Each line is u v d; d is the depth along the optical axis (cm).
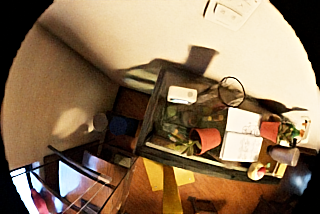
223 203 134.9
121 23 26.4
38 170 42.4
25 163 30.8
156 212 136.6
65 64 48.4
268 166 42.8
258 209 125.2
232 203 134.6
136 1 17.6
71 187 50.7
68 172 50.7
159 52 39.1
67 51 45.6
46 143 48.4
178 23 22.6
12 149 21.0
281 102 35.1
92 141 104.7
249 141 42.1
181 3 16.3
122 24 26.9
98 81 87.0
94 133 105.1
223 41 23.2
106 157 100.1
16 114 24.3
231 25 16.6
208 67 38.5
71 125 69.7
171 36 28.4
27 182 36.6
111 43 39.2
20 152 27.6
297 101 25.8
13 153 21.5
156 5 18.3
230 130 42.7
